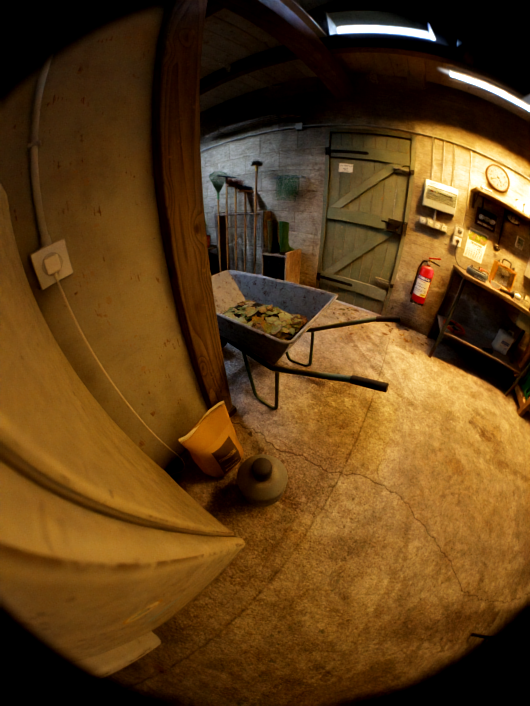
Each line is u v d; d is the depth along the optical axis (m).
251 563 0.580
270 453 1.014
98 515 0.075
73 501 0.069
